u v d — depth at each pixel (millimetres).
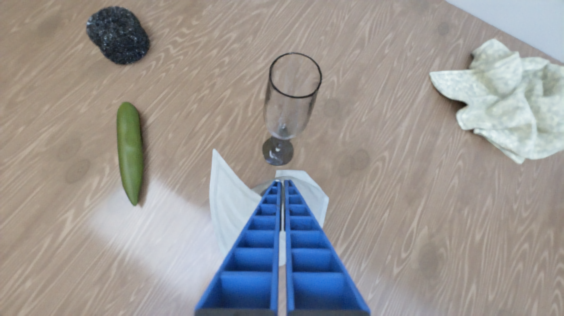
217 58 485
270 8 538
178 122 436
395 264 395
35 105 421
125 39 419
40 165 391
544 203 454
